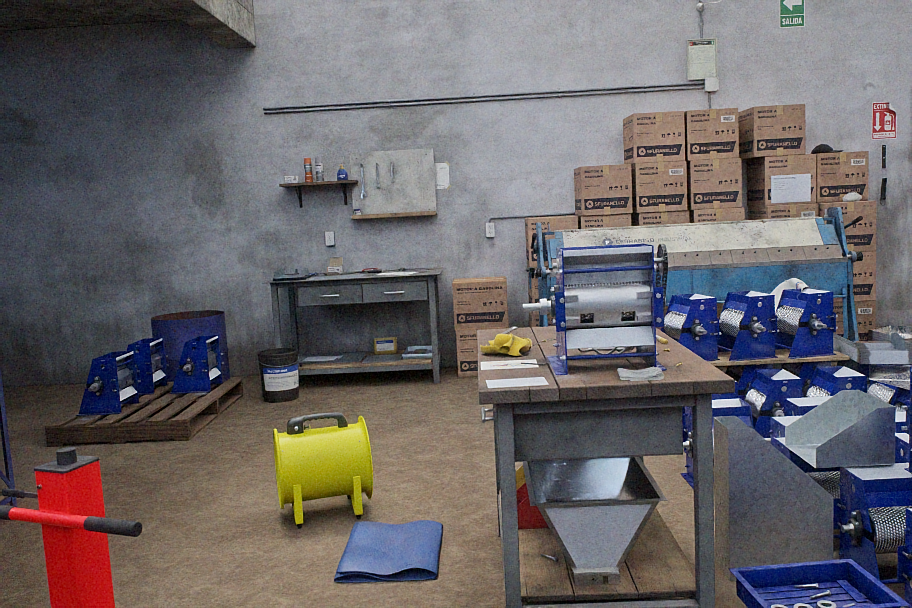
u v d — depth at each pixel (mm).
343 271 6847
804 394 4714
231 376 6985
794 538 2809
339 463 3523
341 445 3553
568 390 2202
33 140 6785
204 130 6737
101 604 1233
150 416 5603
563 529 2375
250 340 6940
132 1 6000
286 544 3352
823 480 3072
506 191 6730
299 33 6622
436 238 6792
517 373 2412
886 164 6620
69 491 1179
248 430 5186
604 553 2415
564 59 6590
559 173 6700
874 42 6508
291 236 6823
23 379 7036
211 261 6867
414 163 6693
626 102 6617
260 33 6630
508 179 6718
